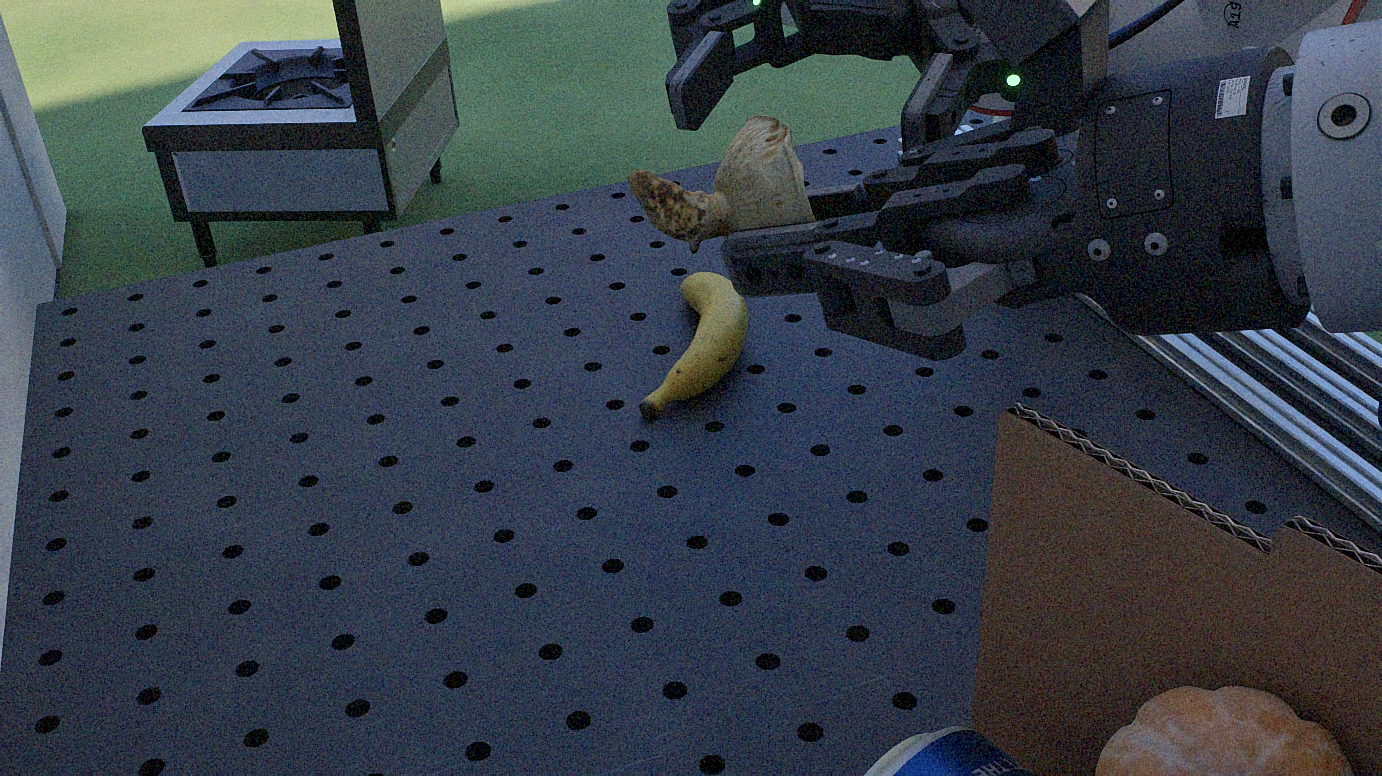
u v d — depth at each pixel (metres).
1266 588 0.321
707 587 0.720
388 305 1.005
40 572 0.763
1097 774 0.324
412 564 0.761
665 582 0.726
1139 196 0.337
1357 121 0.304
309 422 0.878
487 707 0.656
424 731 0.645
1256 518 0.740
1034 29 0.342
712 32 0.509
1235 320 0.347
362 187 2.464
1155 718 0.317
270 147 2.437
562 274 1.030
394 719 0.653
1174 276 0.341
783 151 0.426
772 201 0.429
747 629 0.691
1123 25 0.880
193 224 2.564
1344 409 0.793
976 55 0.472
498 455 0.834
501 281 1.026
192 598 0.737
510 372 0.915
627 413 0.865
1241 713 0.309
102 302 1.038
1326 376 0.818
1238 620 0.332
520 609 0.714
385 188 2.458
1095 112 0.351
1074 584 0.378
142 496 0.820
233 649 0.701
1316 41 0.324
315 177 2.464
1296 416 0.784
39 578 0.759
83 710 0.669
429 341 0.957
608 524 0.771
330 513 0.795
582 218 1.110
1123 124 0.343
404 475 0.822
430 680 0.674
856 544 0.743
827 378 0.885
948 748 0.364
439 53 2.721
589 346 0.938
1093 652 0.382
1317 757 0.303
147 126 2.442
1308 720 0.326
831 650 0.675
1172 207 0.333
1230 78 0.332
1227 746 0.304
